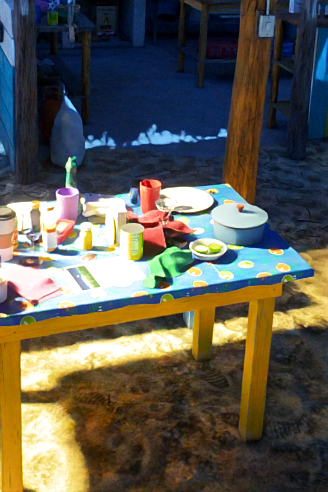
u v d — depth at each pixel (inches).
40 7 228.97
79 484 102.10
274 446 111.68
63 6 246.16
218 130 244.33
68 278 94.99
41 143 221.98
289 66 236.67
